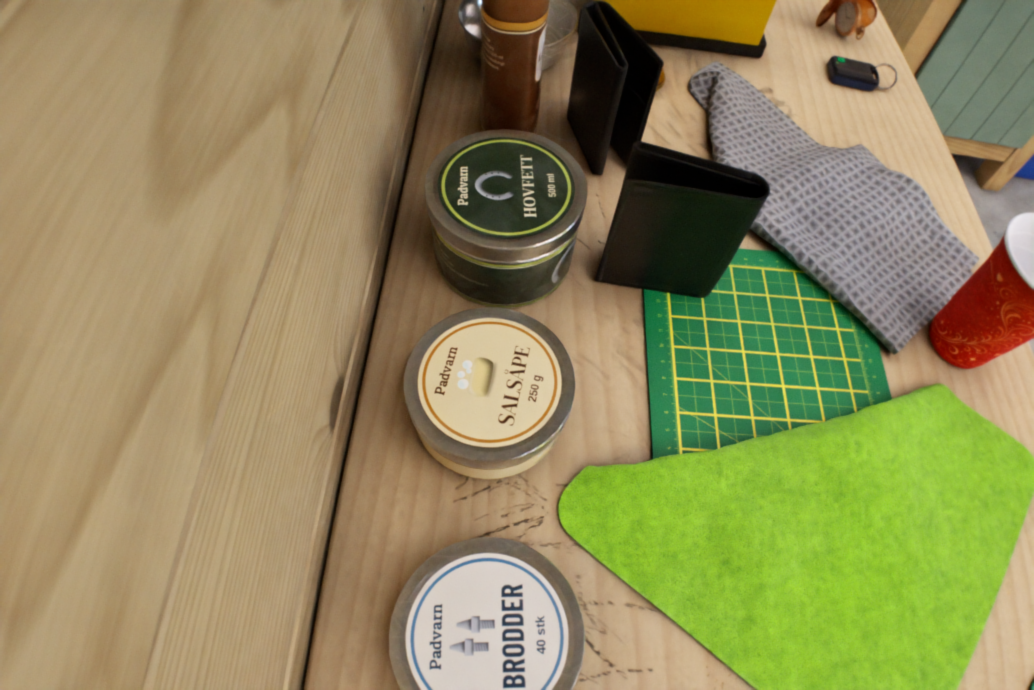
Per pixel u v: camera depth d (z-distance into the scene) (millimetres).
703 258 402
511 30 392
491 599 300
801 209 478
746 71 588
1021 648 327
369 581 338
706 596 339
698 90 560
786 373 414
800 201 479
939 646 326
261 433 245
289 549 287
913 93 592
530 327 376
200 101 175
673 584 340
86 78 124
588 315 434
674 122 543
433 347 365
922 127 564
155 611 168
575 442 386
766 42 585
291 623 294
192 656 191
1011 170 1667
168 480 174
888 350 431
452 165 401
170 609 177
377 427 385
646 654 325
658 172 373
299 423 291
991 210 1706
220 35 181
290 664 295
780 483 360
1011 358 433
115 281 143
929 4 1265
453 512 360
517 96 441
